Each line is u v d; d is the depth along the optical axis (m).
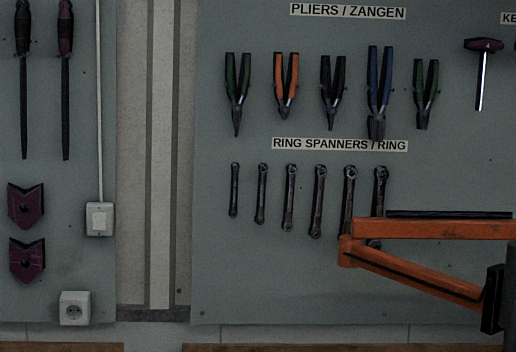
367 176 2.199
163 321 2.270
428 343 2.336
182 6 2.121
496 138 2.201
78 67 2.081
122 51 2.136
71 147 2.126
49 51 2.067
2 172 2.127
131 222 2.240
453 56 2.143
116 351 2.260
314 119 2.155
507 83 2.170
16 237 2.168
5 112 2.093
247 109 2.136
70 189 2.150
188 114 2.185
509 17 2.130
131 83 2.156
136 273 2.273
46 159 2.128
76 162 2.135
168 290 2.257
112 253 2.197
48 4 2.041
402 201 2.222
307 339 2.314
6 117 2.096
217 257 2.220
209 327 2.285
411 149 2.191
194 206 2.184
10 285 2.197
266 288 2.250
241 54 2.103
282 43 2.105
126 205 2.228
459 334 2.345
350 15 2.101
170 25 2.098
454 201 2.233
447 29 2.126
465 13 2.120
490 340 2.357
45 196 2.149
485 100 2.176
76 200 2.158
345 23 2.104
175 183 2.216
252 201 2.192
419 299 2.290
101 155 2.126
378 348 2.314
